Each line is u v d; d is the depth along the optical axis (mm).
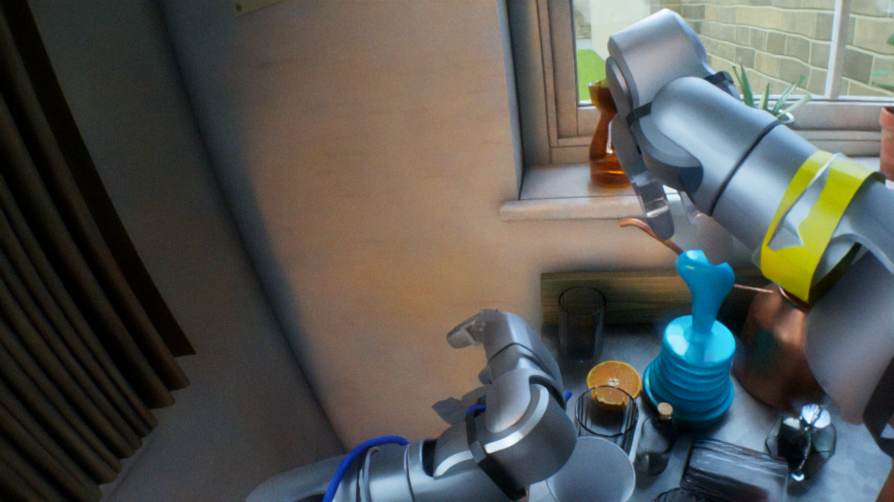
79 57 450
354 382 953
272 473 832
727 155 169
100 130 493
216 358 711
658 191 347
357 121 618
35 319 333
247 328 799
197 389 660
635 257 637
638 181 347
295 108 626
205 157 697
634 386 499
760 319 450
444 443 273
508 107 561
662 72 199
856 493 331
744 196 167
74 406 371
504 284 717
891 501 274
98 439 391
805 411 367
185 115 647
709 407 441
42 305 343
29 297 328
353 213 706
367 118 612
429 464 293
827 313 149
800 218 146
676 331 466
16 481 288
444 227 683
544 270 685
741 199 168
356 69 575
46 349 341
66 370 364
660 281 588
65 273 381
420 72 560
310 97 612
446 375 870
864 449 367
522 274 699
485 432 262
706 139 175
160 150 600
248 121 654
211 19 571
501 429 250
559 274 634
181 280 643
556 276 631
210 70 618
